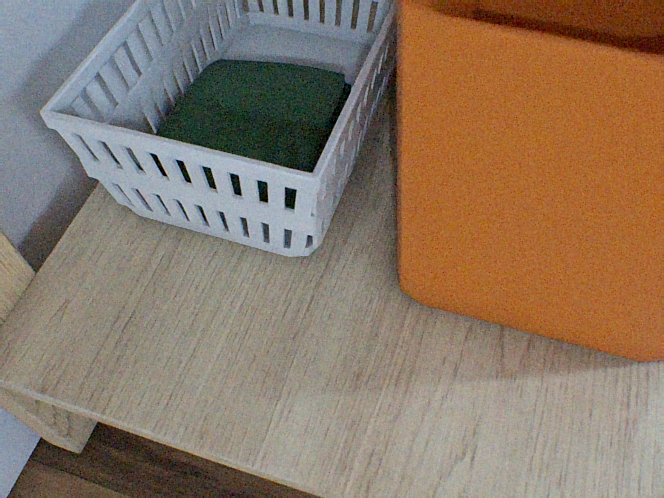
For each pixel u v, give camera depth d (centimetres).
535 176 29.4
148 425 40.3
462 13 49.3
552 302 38.8
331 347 43.2
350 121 40.3
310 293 45.8
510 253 35.7
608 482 37.5
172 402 41.2
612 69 23.0
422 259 39.5
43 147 53.3
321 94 51.9
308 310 44.9
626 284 34.6
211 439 39.7
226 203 42.9
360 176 52.2
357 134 47.2
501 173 30.0
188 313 45.0
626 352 41.3
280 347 43.3
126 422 40.4
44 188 54.9
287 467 38.6
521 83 25.0
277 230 44.0
